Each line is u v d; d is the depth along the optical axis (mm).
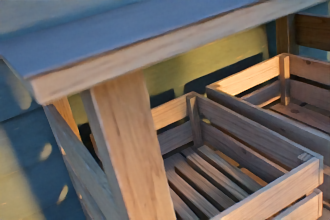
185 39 228
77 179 654
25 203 796
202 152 776
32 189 795
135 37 216
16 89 707
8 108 710
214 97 818
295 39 946
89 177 476
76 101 782
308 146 612
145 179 313
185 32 227
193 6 315
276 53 1035
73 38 317
